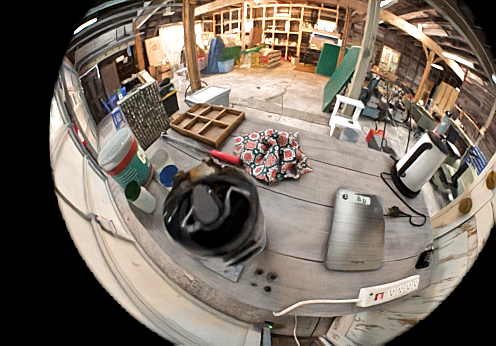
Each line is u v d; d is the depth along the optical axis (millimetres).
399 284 83
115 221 387
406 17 1641
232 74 3786
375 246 200
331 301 115
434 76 3374
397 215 267
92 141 757
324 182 369
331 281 162
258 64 4490
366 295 98
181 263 154
